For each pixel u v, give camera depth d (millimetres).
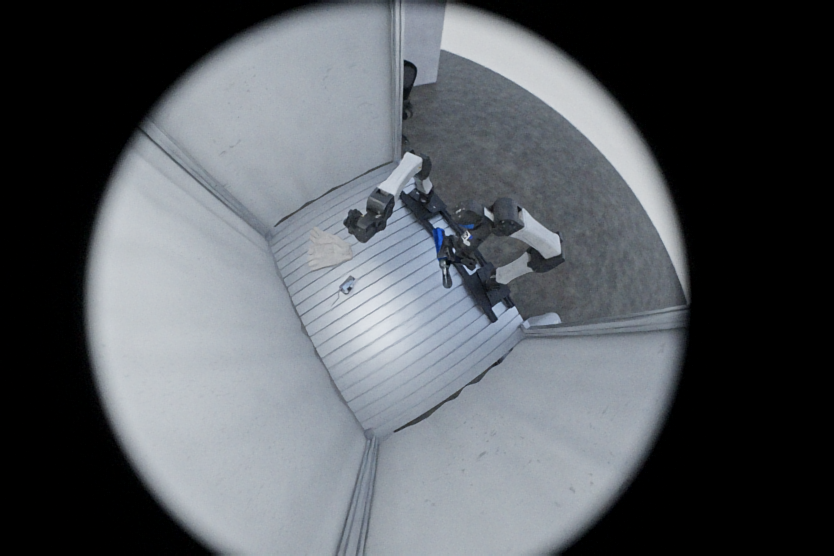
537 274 1775
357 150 875
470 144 2164
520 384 558
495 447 386
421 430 707
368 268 934
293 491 278
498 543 153
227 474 195
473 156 2111
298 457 371
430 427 696
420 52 1892
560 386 405
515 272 599
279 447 346
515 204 356
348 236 977
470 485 317
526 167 2077
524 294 1740
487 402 586
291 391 522
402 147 2163
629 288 1680
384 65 486
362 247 957
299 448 399
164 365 198
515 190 1991
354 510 346
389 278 921
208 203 537
